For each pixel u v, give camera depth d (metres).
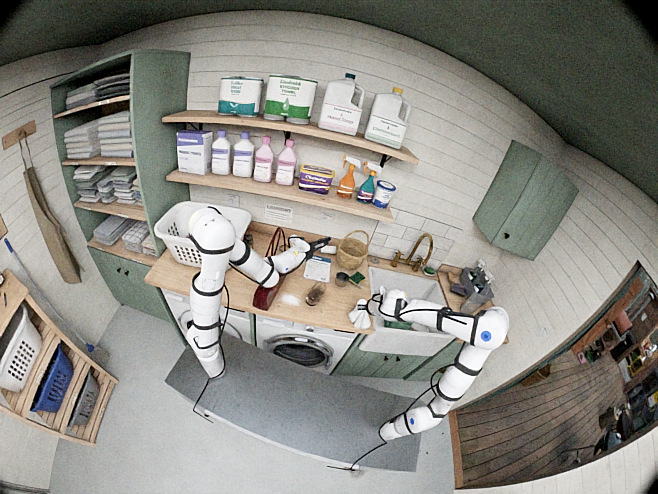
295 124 0.909
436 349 1.310
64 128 0.621
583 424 1.238
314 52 0.816
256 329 1.321
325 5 0.558
